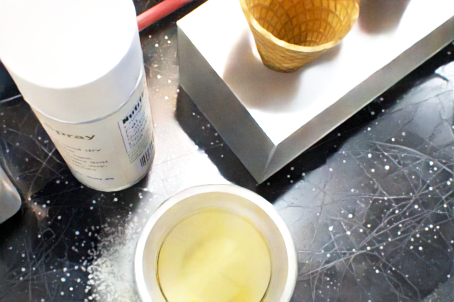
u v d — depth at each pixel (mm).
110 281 530
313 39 466
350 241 545
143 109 439
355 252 544
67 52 343
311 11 457
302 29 474
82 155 453
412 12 474
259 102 455
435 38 586
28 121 557
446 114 573
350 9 416
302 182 555
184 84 556
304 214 549
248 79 458
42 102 365
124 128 426
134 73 378
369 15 473
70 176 548
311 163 559
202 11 468
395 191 556
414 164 562
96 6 349
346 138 565
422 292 538
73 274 530
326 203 552
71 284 529
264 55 447
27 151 551
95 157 456
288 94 457
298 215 548
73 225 539
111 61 343
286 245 504
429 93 577
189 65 507
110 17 348
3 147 551
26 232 536
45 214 540
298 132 561
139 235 499
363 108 571
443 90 578
